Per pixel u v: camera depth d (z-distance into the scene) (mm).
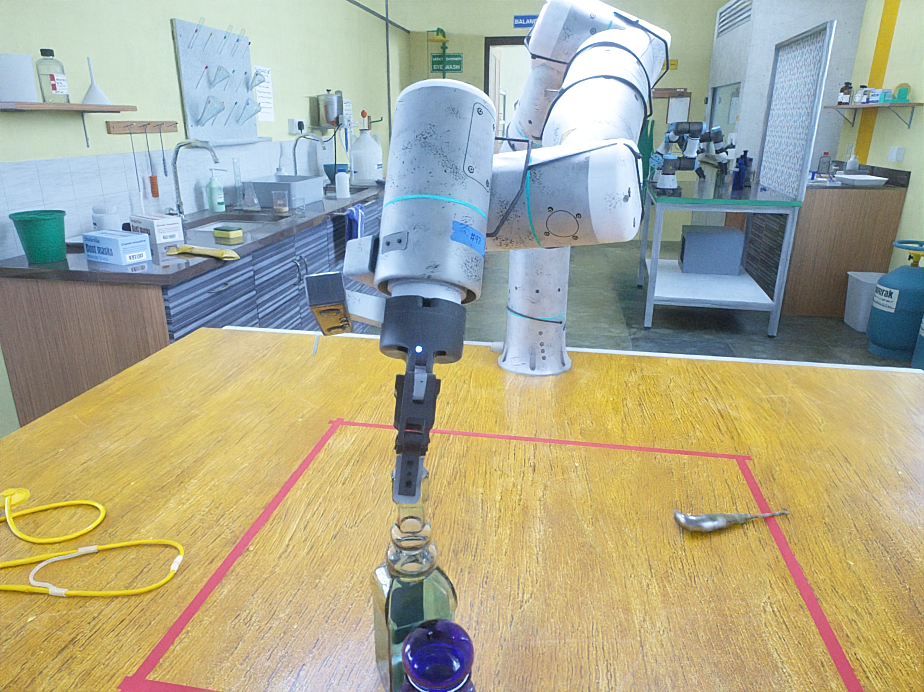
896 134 4332
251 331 1595
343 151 5158
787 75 4270
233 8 3371
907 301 3552
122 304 1945
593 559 774
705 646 647
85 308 1972
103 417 1136
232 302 2292
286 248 2718
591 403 1198
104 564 763
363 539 809
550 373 1324
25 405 2134
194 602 703
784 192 4120
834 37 5006
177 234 2380
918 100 4086
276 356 1429
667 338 4027
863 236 4284
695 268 4697
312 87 4463
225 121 3307
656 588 727
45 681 605
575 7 853
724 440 1062
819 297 4457
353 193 4247
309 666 622
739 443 1052
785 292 4485
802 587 729
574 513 864
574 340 3985
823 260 4375
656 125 6890
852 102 5032
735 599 711
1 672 615
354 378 1309
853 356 3731
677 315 4499
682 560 773
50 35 2202
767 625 675
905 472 968
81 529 828
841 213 4262
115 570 753
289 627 670
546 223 612
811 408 1181
